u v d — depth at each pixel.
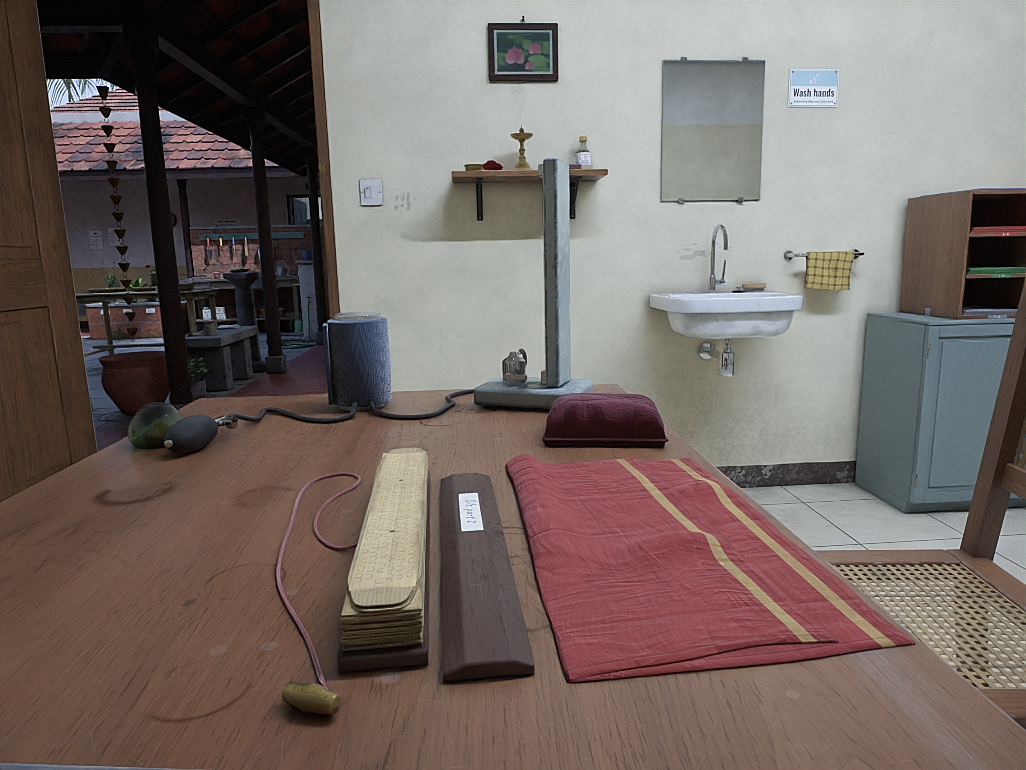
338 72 2.444
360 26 2.421
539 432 0.902
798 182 2.639
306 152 7.699
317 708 0.341
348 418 0.995
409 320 2.628
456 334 2.651
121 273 11.057
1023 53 2.609
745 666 0.380
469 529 0.555
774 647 0.395
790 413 2.813
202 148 9.695
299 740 0.329
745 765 0.306
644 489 0.665
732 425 2.804
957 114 2.635
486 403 1.047
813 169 2.634
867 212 2.681
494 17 2.448
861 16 2.540
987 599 1.044
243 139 6.851
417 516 0.515
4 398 2.169
